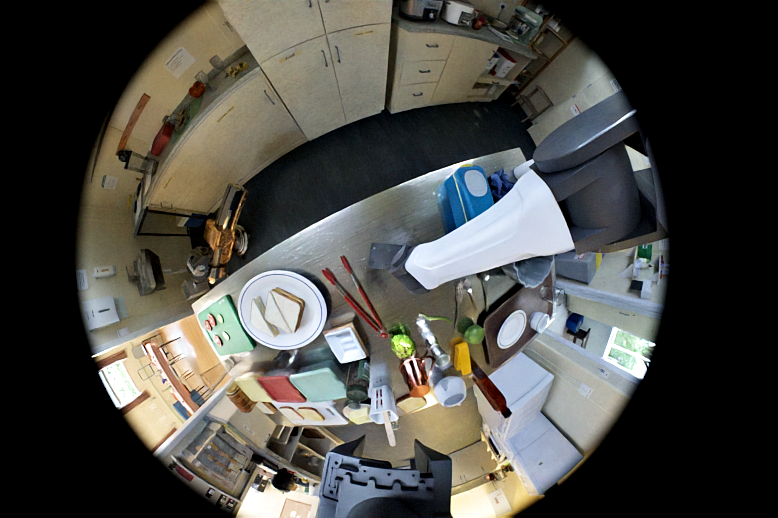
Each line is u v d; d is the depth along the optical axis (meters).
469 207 0.291
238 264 1.303
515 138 1.175
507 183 0.326
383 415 0.310
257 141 0.860
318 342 0.392
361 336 0.389
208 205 1.093
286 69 0.433
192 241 1.301
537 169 0.065
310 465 0.832
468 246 0.124
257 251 1.291
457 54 0.493
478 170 0.283
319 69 0.525
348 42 0.394
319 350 0.394
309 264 0.380
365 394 0.272
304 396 0.347
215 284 1.324
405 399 0.391
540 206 0.059
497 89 0.922
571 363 0.390
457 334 0.386
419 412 1.391
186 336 1.414
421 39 0.394
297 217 1.269
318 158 1.237
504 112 1.151
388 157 1.230
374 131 1.216
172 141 0.352
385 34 0.375
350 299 0.383
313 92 0.682
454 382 0.350
